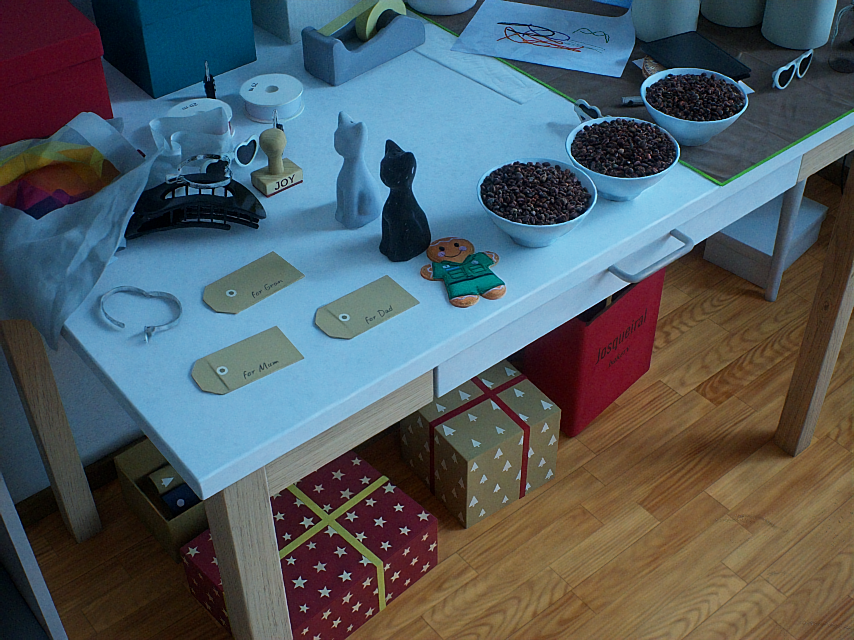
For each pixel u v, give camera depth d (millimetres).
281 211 1138
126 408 955
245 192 1111
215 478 886
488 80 1327
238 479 905
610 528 1763
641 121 1165
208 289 1045
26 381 1517
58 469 1638
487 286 1038
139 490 1700
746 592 1670
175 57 1292
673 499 1804
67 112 1226
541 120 1261
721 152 1208
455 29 1421
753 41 1393
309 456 1015
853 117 1283
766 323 2116
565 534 1755
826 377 1763
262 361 971
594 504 1799
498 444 1684
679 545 1737
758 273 2181
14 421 1663
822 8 1340
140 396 945
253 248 1093
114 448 1826
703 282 2207
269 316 1019
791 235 2066
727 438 1901
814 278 2213
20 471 1721
